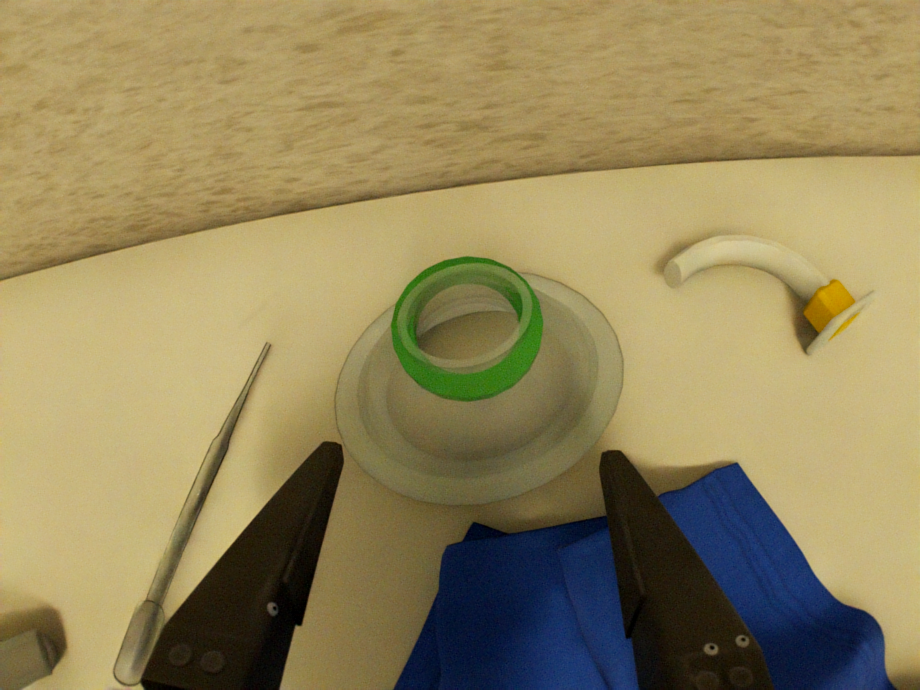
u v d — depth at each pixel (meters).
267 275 0.242
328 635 0.189
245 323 0.235
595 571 0.166
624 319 0.221
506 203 0.244
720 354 0.213
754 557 0.179
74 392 0.231
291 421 0.218
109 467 0.217
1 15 0.133
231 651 0.084
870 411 0.199
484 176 0.254
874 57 0.186
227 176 0.230
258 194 0.245
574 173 0.248
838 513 0.187
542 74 0.198
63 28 0.142
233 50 0.168
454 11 0.167
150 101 0.181
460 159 0.241
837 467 0.193
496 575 0.180
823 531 0.185
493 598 0.176
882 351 0.207
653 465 0.201
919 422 0.194
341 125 0.212
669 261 0.212
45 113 0.172
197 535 0.204
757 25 0.175
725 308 0.219
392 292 0.234
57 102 0.169
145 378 0.230
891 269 0.219
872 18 0.167
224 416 0.221
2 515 0.212
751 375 0.209
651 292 0.224
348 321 0.231
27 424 0.227
